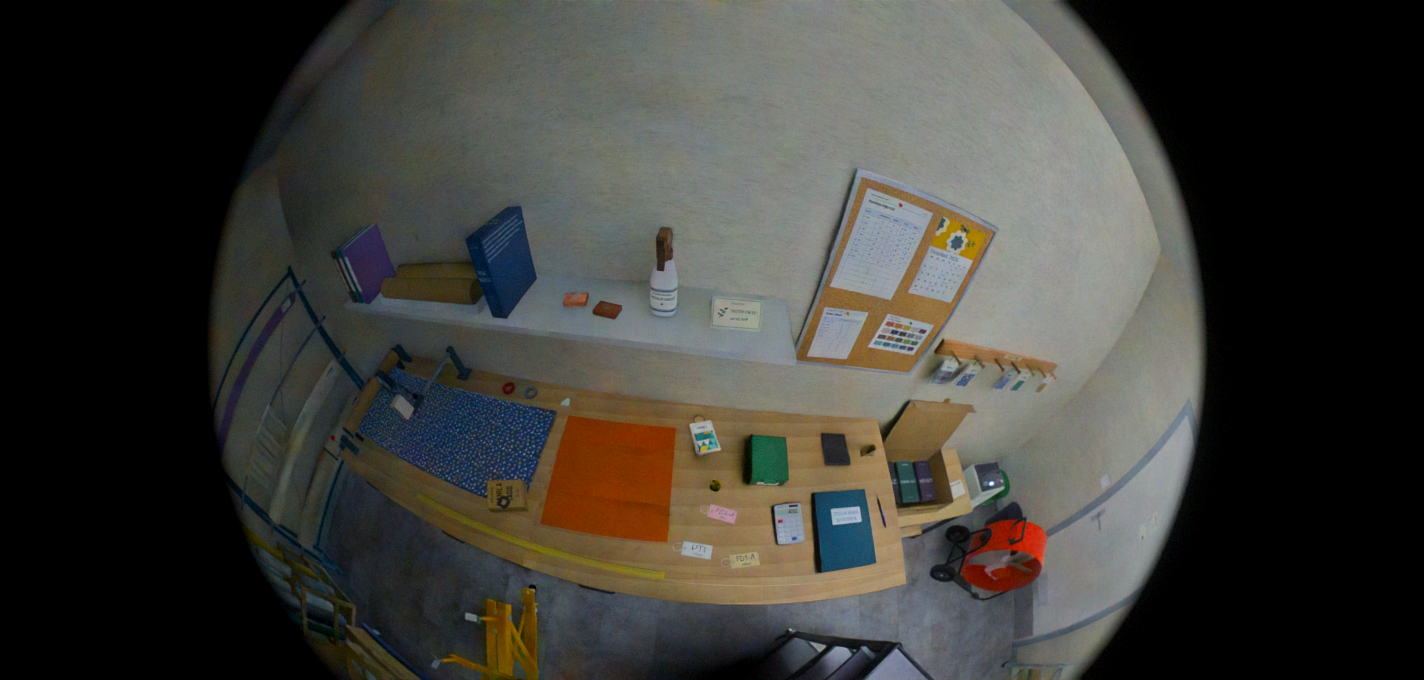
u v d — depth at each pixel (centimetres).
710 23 39.1
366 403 87.3
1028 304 75.6
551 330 70.5
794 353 72.8
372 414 91.0
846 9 32.0
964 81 35.6
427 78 37.0
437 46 30.5
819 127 54.1
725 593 76.3
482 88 44.9
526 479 94.4
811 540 89.9
